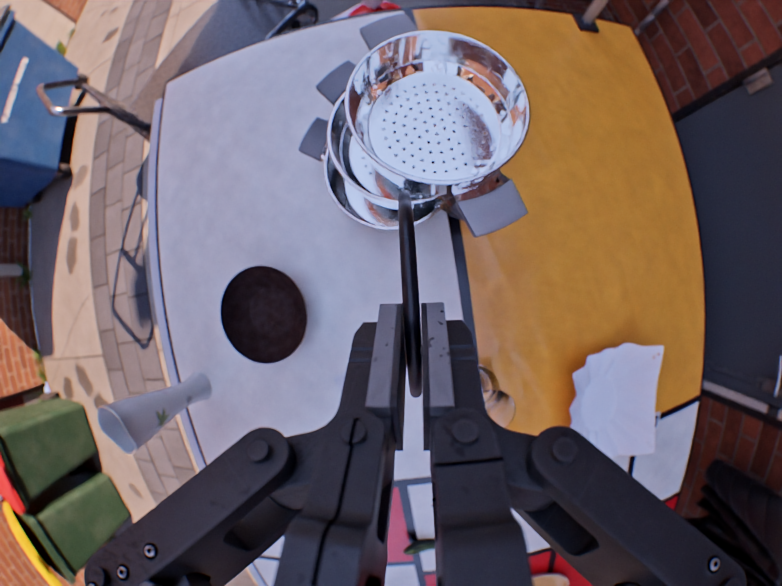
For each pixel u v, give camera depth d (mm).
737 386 592
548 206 539
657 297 534
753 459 452
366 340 83
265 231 564
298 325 552
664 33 578
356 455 51
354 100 329
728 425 606
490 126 367
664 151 518
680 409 539
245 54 551
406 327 85
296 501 55
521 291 548
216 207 566
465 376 70
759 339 510
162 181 571
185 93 561
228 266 570
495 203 318
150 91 1157
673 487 546
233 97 556
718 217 648
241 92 555
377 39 315
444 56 340
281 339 564
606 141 526
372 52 298
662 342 536
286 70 549
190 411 589
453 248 550
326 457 51
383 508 58
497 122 366
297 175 557
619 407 540
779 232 407
